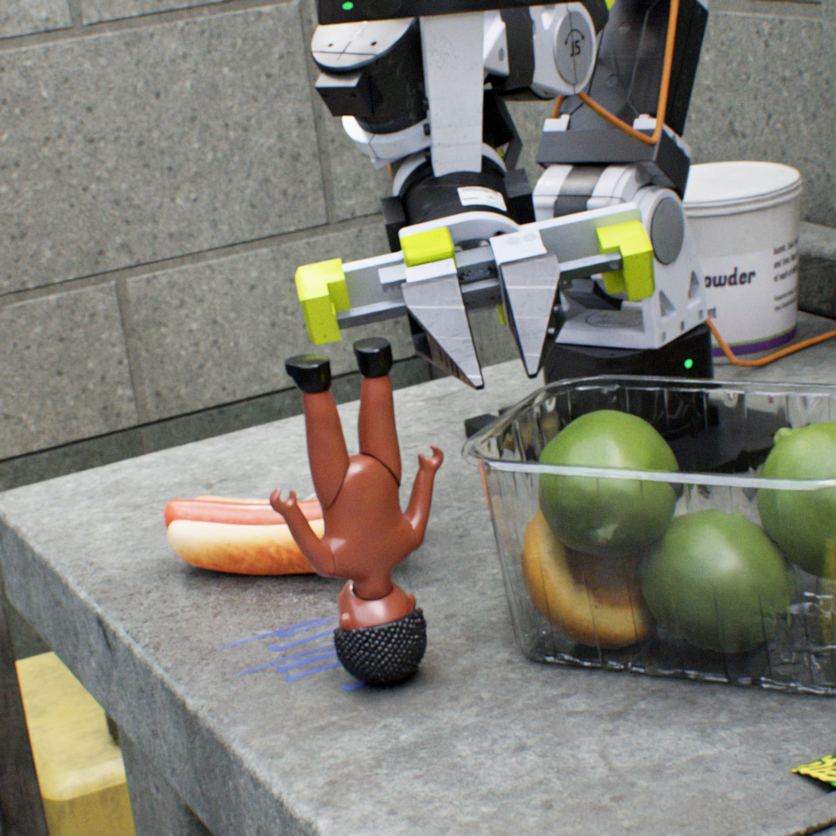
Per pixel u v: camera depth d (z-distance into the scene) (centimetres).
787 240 128.2
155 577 105.6
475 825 76.6
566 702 85.7
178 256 195.3
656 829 74.7
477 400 128.7
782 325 129.8
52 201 188.5
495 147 98.7
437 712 86.3
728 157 151.7
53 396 192.8
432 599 98.3
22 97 185.1
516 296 88.5
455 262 91.4
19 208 187.3
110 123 189.3
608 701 85.3
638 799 77.0
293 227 200.0
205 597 102.1
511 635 93.0
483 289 92.1
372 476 86.3
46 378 192.1
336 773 82.0
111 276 192.7
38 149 186.8
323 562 86.6
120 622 100.6
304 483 117.2
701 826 74.5
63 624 111.1
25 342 190.4
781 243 127.7
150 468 123.4
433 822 77.2
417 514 88.5
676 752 80.2
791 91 142.6
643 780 78.4
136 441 197.7
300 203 199.7
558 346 114.6
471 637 93.4
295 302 201.9
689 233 112.8
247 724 87.4
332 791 80.6
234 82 193.8
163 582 104.8
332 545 86.7
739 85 148.2
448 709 86.4
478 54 91.3
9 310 189.0
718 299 127.8
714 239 126.3
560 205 110.2
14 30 183.4
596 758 80.6
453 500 111.4
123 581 105.6
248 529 102.6
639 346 111.6
